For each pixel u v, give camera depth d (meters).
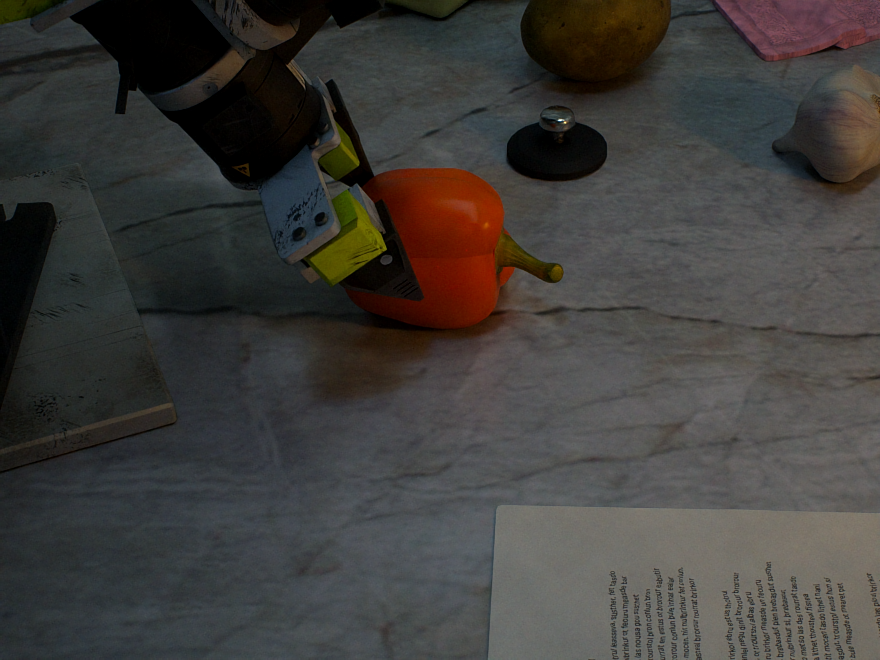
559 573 0.635
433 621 0.619
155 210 0.854
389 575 0.639
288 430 0.710
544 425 0.706
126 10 0.600
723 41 0.977
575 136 0.880
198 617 0.625
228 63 0.631
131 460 0.698
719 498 0.666
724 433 0.697
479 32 0.998
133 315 0.760
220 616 0.625
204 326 0.772
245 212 0.849
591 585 0.629
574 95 0.932
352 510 0.669
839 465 0.678
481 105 0.927
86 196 0.844
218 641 0.615
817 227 0.817
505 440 0.699
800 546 0.642
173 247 0.826
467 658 0.604
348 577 0.639
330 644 0.612
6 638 0.620
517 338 0.755
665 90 0.933
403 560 0.645
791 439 0.692
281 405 0.723
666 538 0.648
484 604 0.625
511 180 0.863
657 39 0.924
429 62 0.970
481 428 0.706
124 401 0.710
